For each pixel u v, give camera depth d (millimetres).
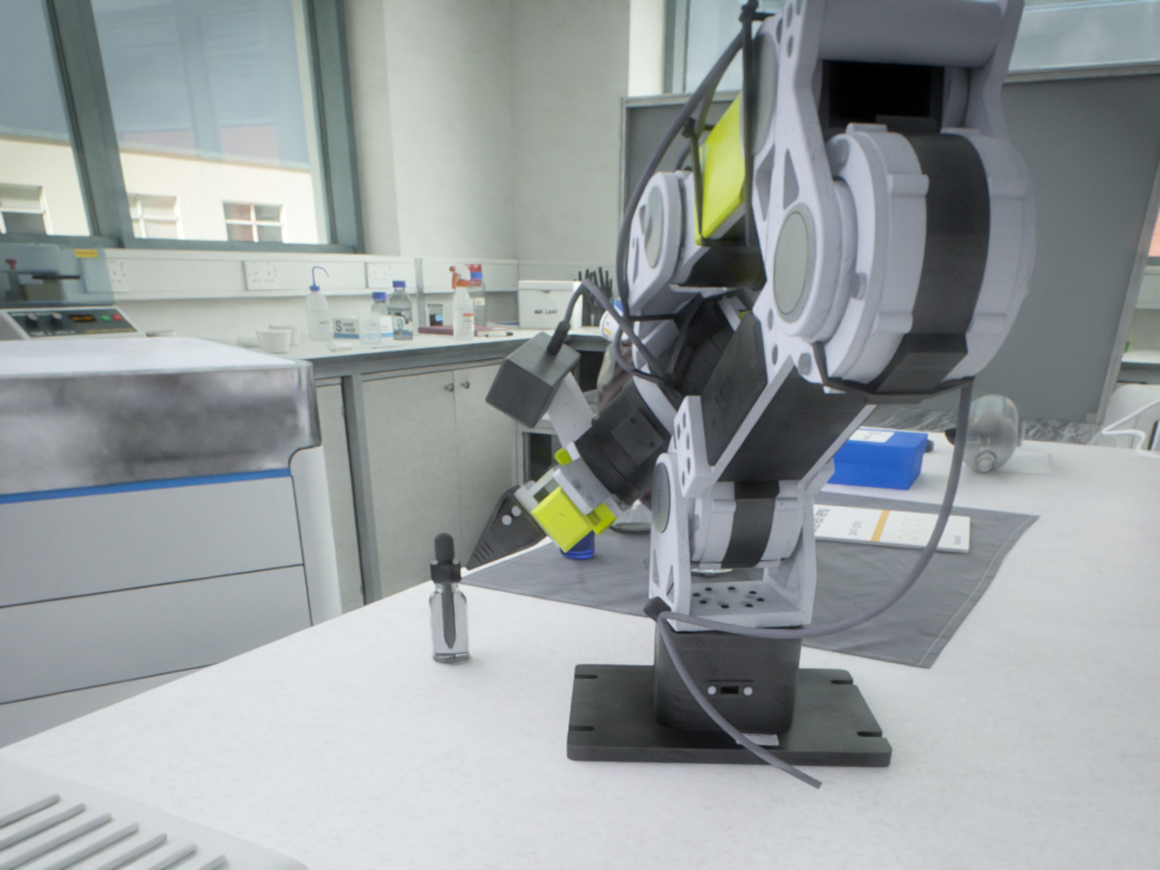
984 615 783
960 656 699
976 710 613
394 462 3263
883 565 908
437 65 3931
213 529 1540
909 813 496
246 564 1591
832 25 323
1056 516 1104
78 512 1426
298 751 549
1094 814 498
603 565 895
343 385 3064
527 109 4349
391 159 3856
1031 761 551
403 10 3711
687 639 532
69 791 285
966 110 355
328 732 572
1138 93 2730
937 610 790
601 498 563
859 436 1263
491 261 4430
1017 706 620
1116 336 2961
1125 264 2902
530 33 4209
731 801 505
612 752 540
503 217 4521
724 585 583
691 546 528
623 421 555
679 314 547
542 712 601
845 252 320
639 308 568
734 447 457
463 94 4099
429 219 4105
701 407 480
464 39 4026
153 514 1483
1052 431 2918
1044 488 1246
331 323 3780
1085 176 2863
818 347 349
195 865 247
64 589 1457
